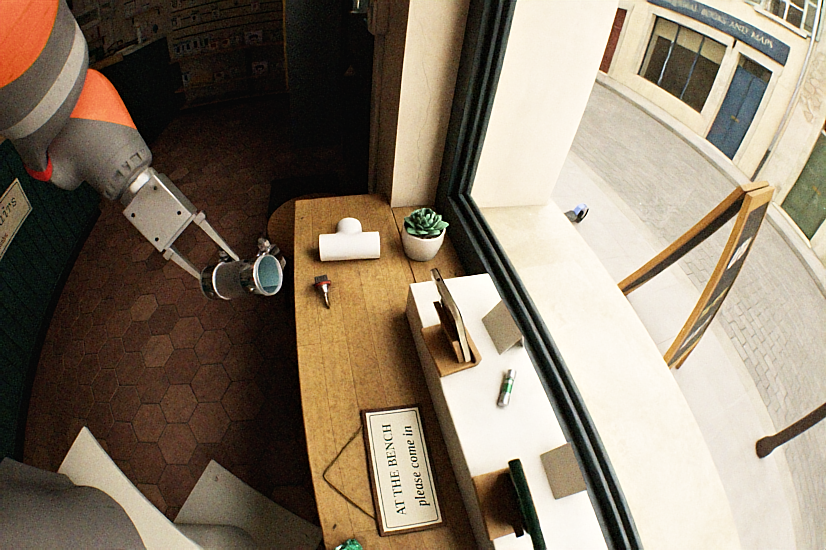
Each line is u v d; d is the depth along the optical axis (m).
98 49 1.710
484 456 0.343
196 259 1.396
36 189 0.851
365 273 0.614
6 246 0.641
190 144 2.177
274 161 2.038
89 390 0.842
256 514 0.735
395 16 0.524
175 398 0.941
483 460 0.339
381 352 0.507
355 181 1.599
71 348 0.928
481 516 0.289
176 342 1.093
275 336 1.192
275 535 0.701
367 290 0.588
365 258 0.624
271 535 0.698
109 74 1.570
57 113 0.154
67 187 0.268
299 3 1.431
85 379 0.865
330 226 0.692
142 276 1.278
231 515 0.711
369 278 0.607
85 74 0.171
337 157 2.124
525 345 0.464
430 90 0.567
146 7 1.691
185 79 2.399
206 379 1.021
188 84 2.451
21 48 0.057
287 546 0.684
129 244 1.401
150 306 1.178
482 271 0.573
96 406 0.812
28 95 0.101
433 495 0.360
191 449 0.834
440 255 0.667
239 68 2.650
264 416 0.975
